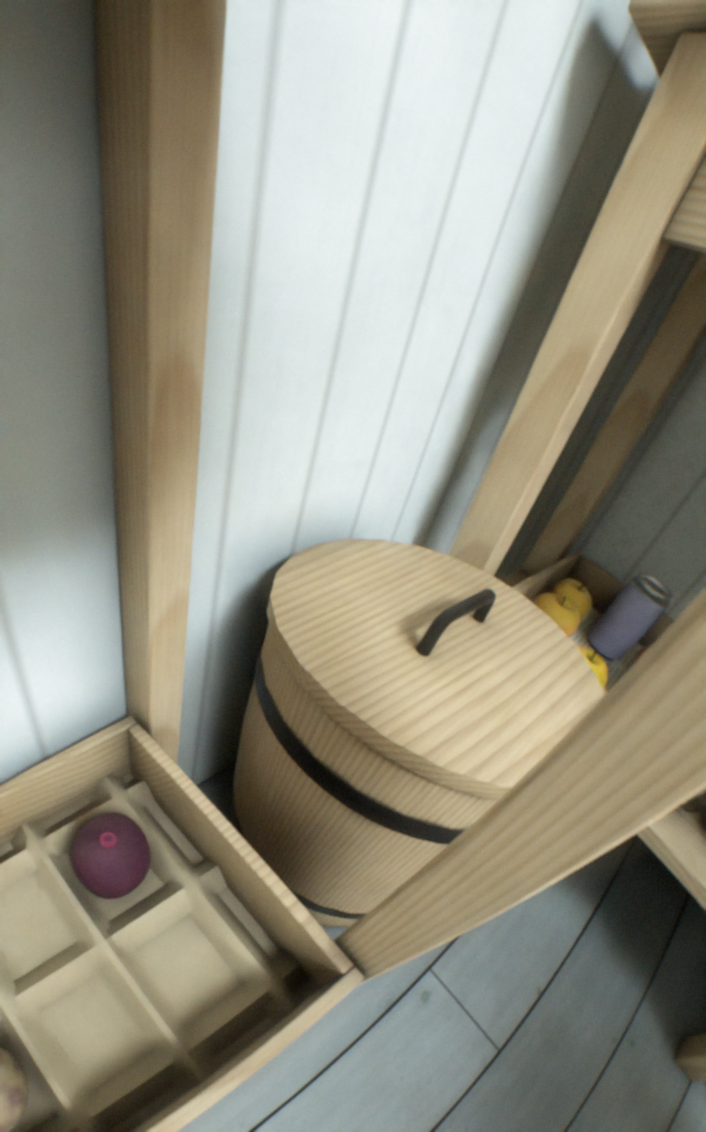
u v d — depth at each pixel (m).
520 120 0.139
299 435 0.298
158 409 0.195
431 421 0.353
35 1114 0.328
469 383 0.332
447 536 0.554
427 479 0.426
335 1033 0.514
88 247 0.141
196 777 0.662
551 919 0.578
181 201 0.116
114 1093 0.327
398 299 0.228
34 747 0.412
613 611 0.492
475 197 0.177
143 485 0.235
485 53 0.106
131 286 0.148
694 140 0.108
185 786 0.394
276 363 0.238
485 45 0.102
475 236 0.202
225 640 0.459
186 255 0.136
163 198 0.113
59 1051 0.352
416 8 0.086
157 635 0.335
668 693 0.092
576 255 0.245
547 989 0.528
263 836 0.489
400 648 0.321
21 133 0.094
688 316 0.282
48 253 0.136
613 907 0.584
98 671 0.388
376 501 0.412
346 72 0.105
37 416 0.200
